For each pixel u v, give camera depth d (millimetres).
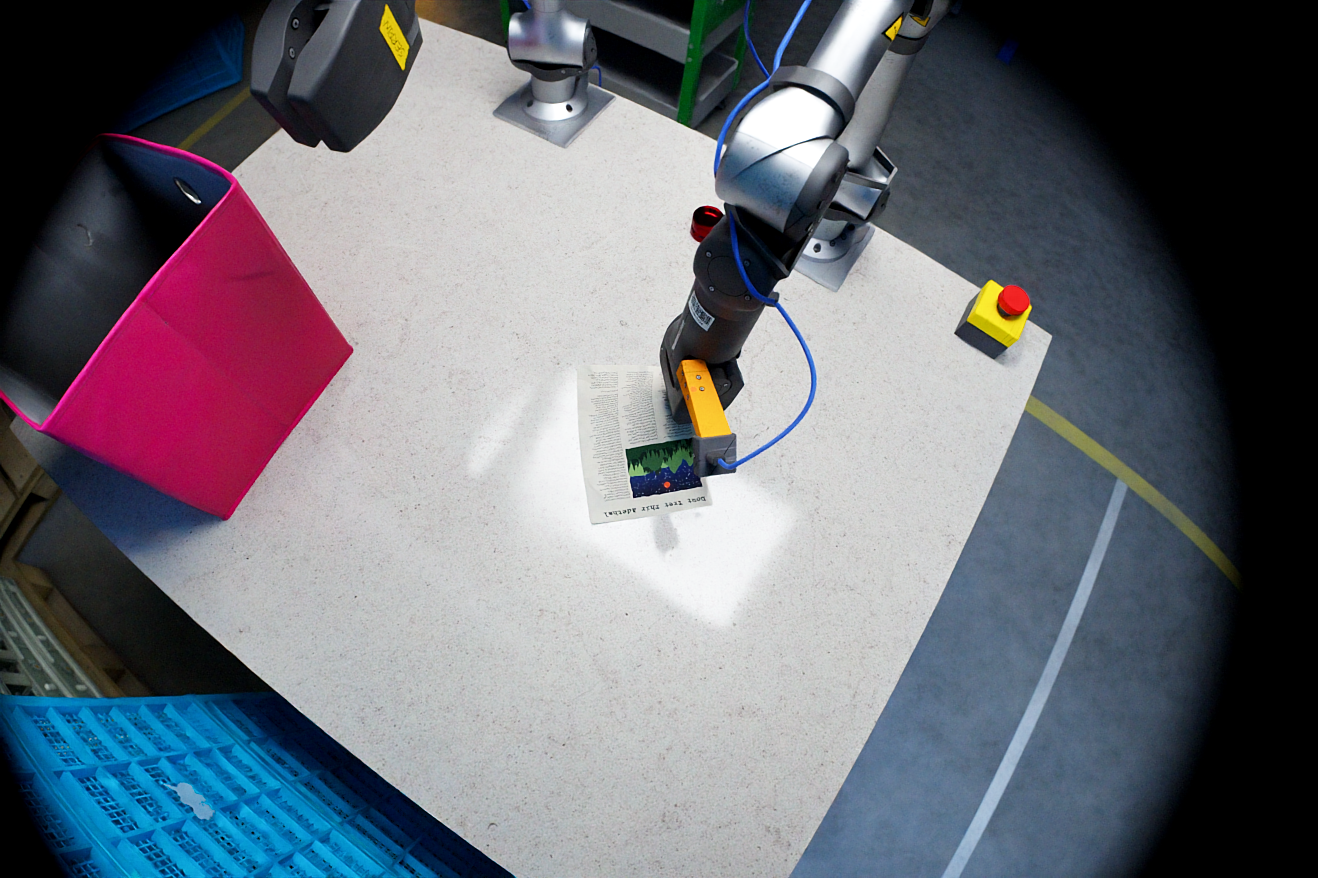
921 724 1297
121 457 467
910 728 1294
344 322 718
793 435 689
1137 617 1369
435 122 812
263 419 624
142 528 643
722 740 599
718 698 610
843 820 1240
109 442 446
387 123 811
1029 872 1206
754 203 351
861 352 721
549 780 585
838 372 713
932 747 1283
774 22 1920
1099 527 1431
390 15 303
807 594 640
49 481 1342
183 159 458
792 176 327
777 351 718
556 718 601
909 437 692
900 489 675
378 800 943
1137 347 1590
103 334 617
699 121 1654
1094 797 1250
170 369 472
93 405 414
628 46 1752
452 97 827
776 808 582
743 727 602
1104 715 1303
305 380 654
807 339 724
